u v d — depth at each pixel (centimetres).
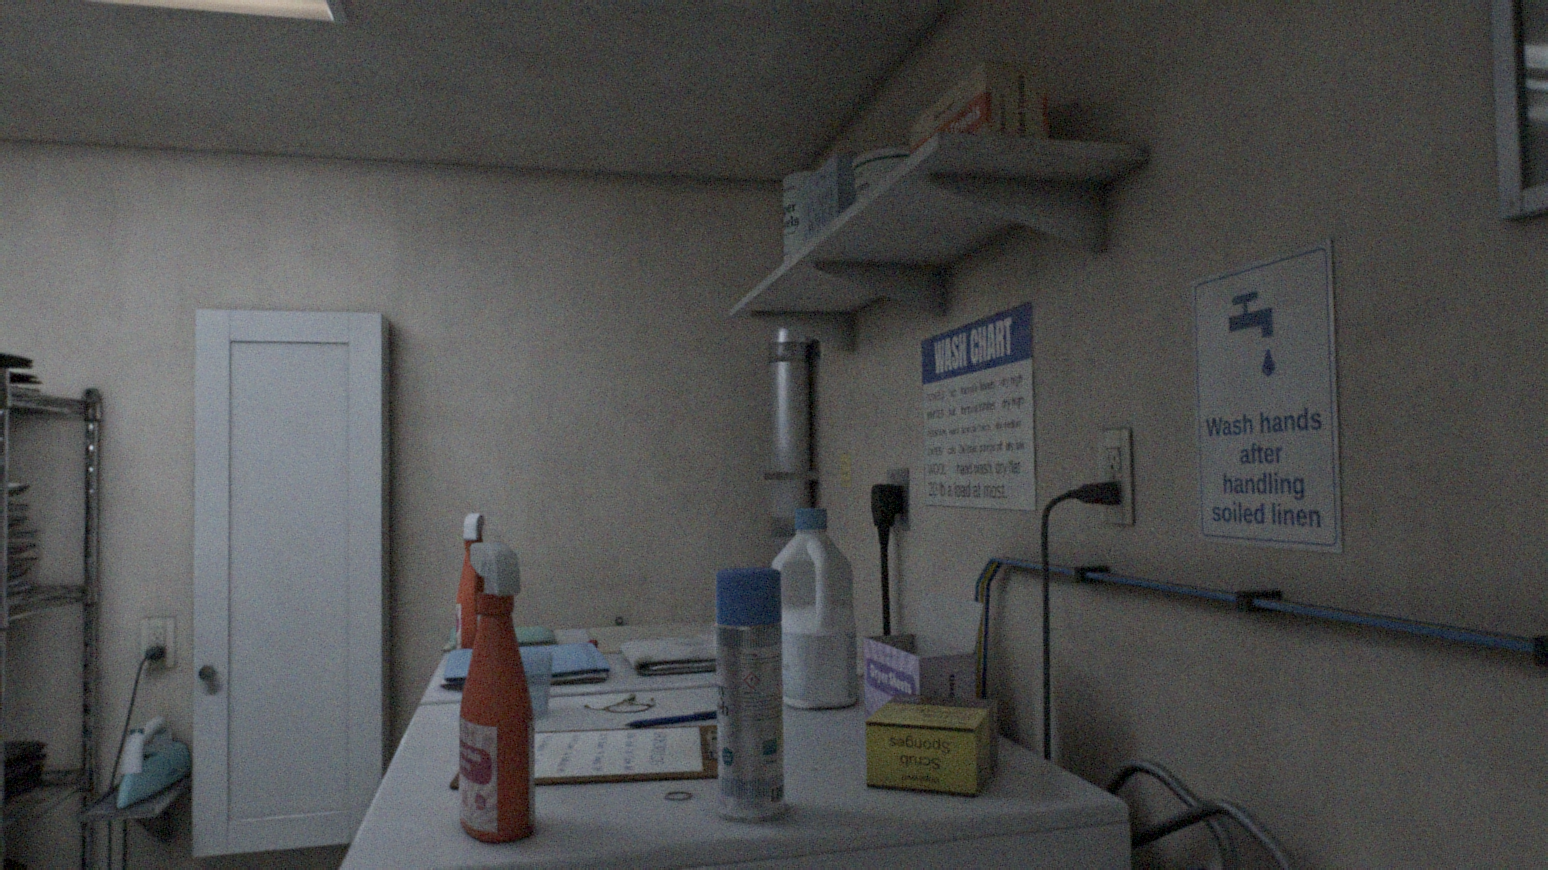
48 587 228.4
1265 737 100.7
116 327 237.0
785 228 224.0
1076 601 135.2
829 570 145.6
